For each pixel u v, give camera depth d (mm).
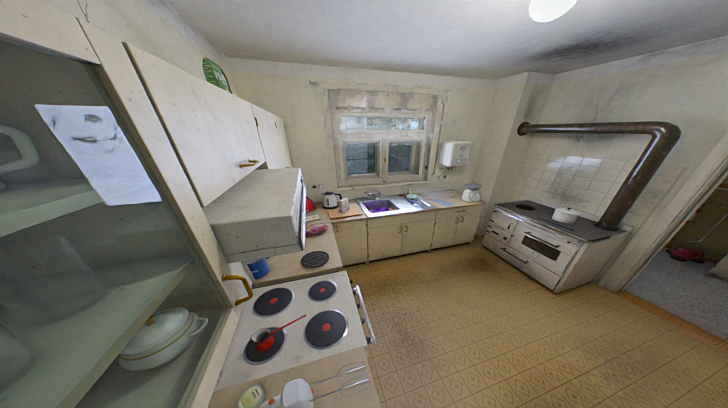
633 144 1666
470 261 2391
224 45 1364
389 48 1422
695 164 1411
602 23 1095
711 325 1602
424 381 1250
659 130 1408
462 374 1285
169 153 287
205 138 394
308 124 1970
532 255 2010
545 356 1386
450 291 1947
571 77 1979
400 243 2300
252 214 415
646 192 1635
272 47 1399
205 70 861
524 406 1136
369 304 1804
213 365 310
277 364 758
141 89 254
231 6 936
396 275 2164
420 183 2639
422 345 1459
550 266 1863
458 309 1751
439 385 1230
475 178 2855
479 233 2954
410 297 1878
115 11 628
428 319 1660
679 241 2561
